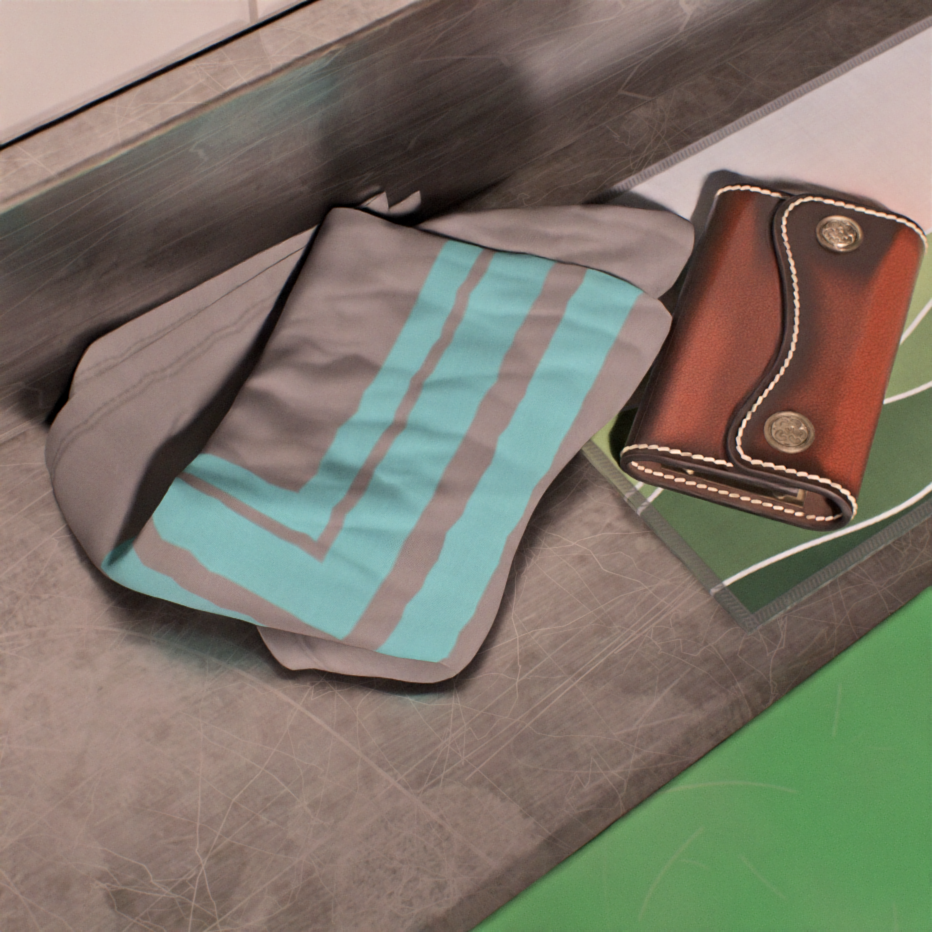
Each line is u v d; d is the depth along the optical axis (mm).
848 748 583
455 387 627
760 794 575
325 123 635
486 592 608
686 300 666
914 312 684
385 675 603
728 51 743
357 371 635
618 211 666
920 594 612
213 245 645
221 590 596
